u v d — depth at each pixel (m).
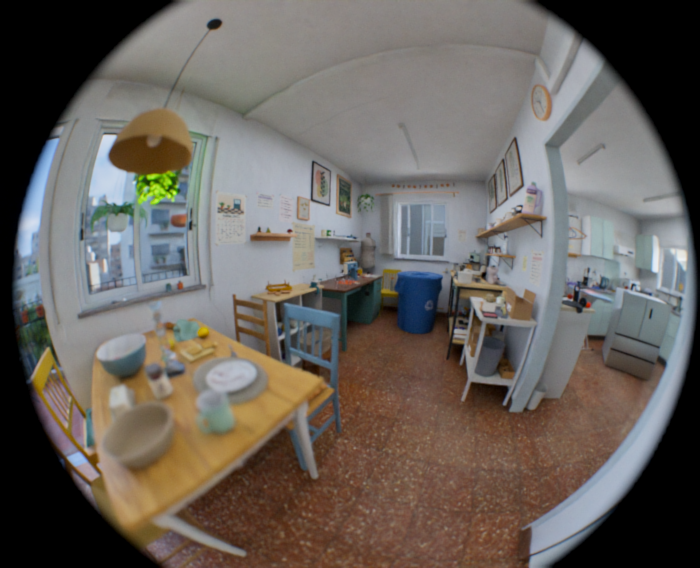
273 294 1.729
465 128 1.390
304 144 1.968
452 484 0.660
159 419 0.305
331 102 1.215
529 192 0.969
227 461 0.285
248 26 0.290
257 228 1.667
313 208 2.391
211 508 0.401
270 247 1.848
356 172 2.986
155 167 0.470
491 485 0.569
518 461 0.651
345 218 3.183
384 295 3.433
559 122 0.438
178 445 0.269
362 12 0.315
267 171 1.633
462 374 1.725
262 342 1.734
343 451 0.975
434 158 2.229
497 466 0.682
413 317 2.729
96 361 0.376
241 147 1.298
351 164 2.651
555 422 0.802
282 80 0.865
